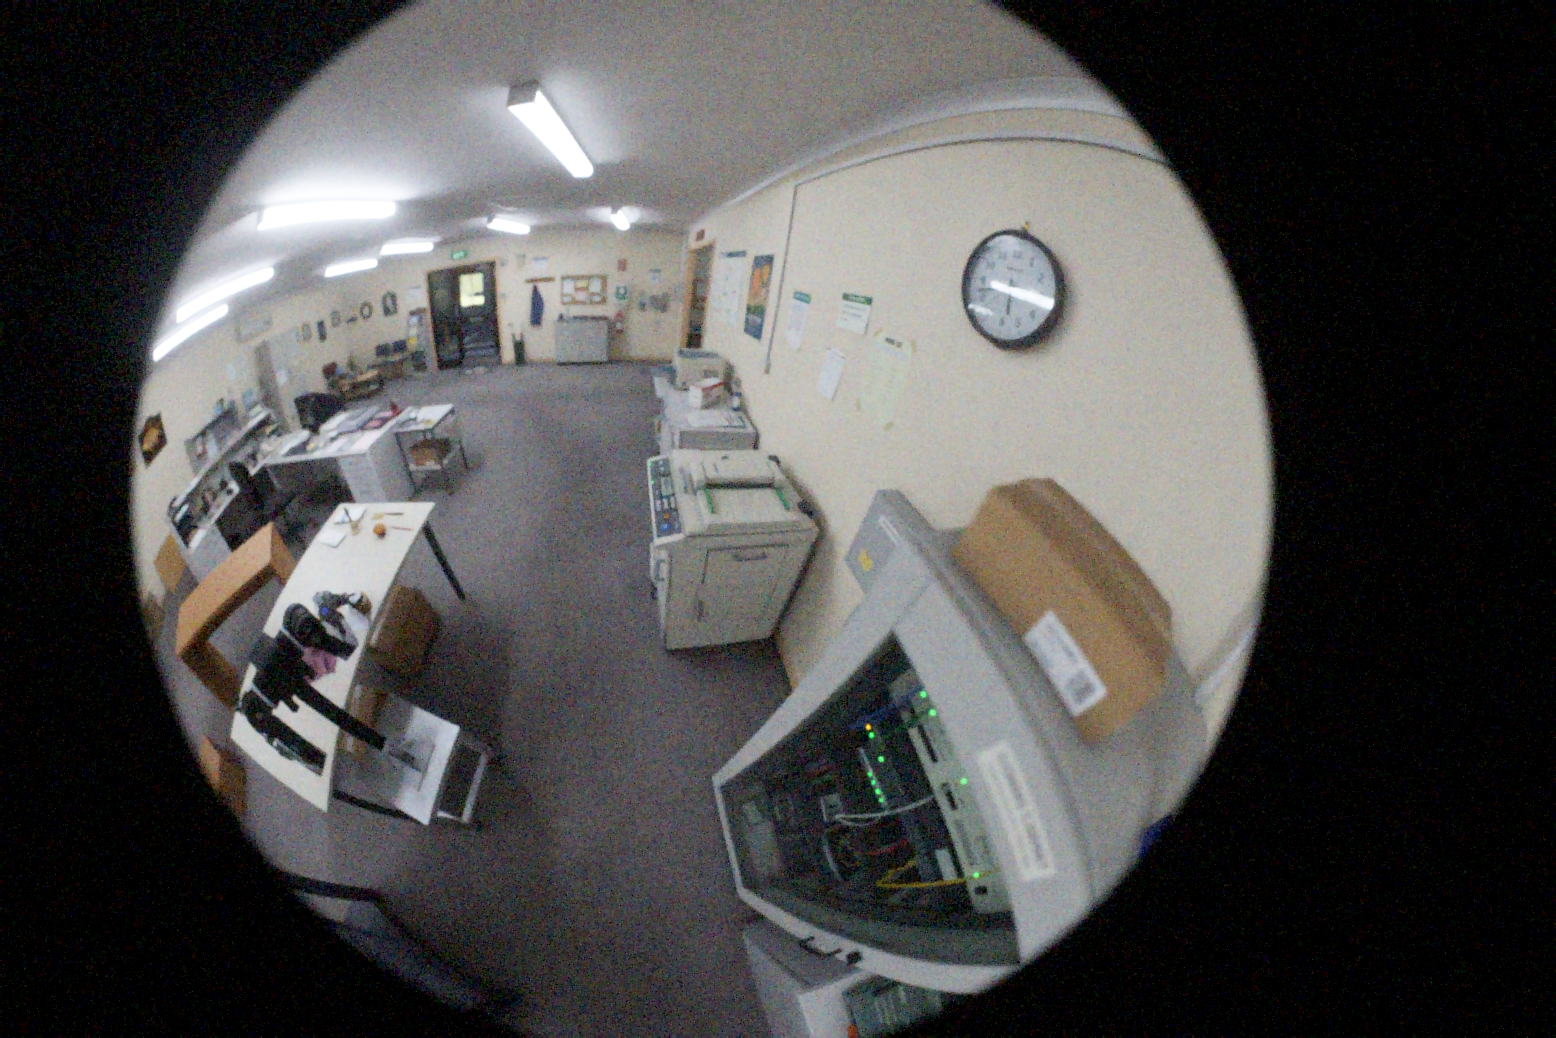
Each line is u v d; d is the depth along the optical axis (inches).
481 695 55.27
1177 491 7.05
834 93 22.33
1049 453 19.24
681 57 18.56
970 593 10.13
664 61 19.43
